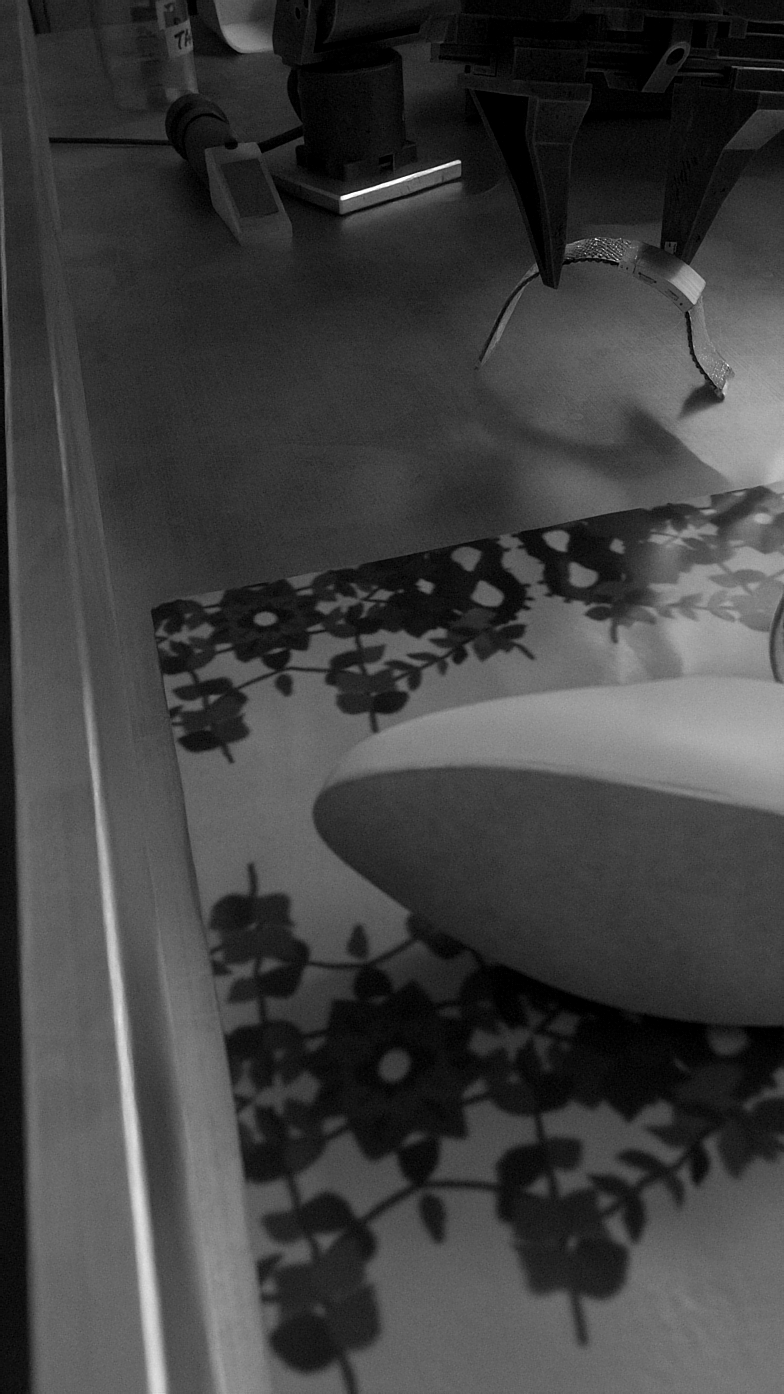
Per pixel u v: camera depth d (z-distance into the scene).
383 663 0.404
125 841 0.272
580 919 0.277
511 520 0.466
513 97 0.502
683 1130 0.272
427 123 0.861
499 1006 0.300
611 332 0.586
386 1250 0.255
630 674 0.391
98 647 0.314
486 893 0.282
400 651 0.408
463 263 0.662
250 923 0.324
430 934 0.318
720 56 0.498
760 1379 0.232
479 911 0.287
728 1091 0.278
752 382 0.538
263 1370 0.240
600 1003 0.298
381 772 0.269
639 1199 0.260
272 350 0.594
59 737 0.263
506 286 0.635
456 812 0.268
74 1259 0.176
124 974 0.216
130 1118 0.193
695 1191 0.260
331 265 0.671
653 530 0.452
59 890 0.230
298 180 0.749
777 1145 0.267
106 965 0.216
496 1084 0.284
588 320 0.597
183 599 0.438
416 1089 0.284
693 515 0.458
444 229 0.702
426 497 0.482
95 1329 0.168
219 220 0.737
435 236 0.695
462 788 0.263
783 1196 0.258
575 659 0.398
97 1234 0.179
